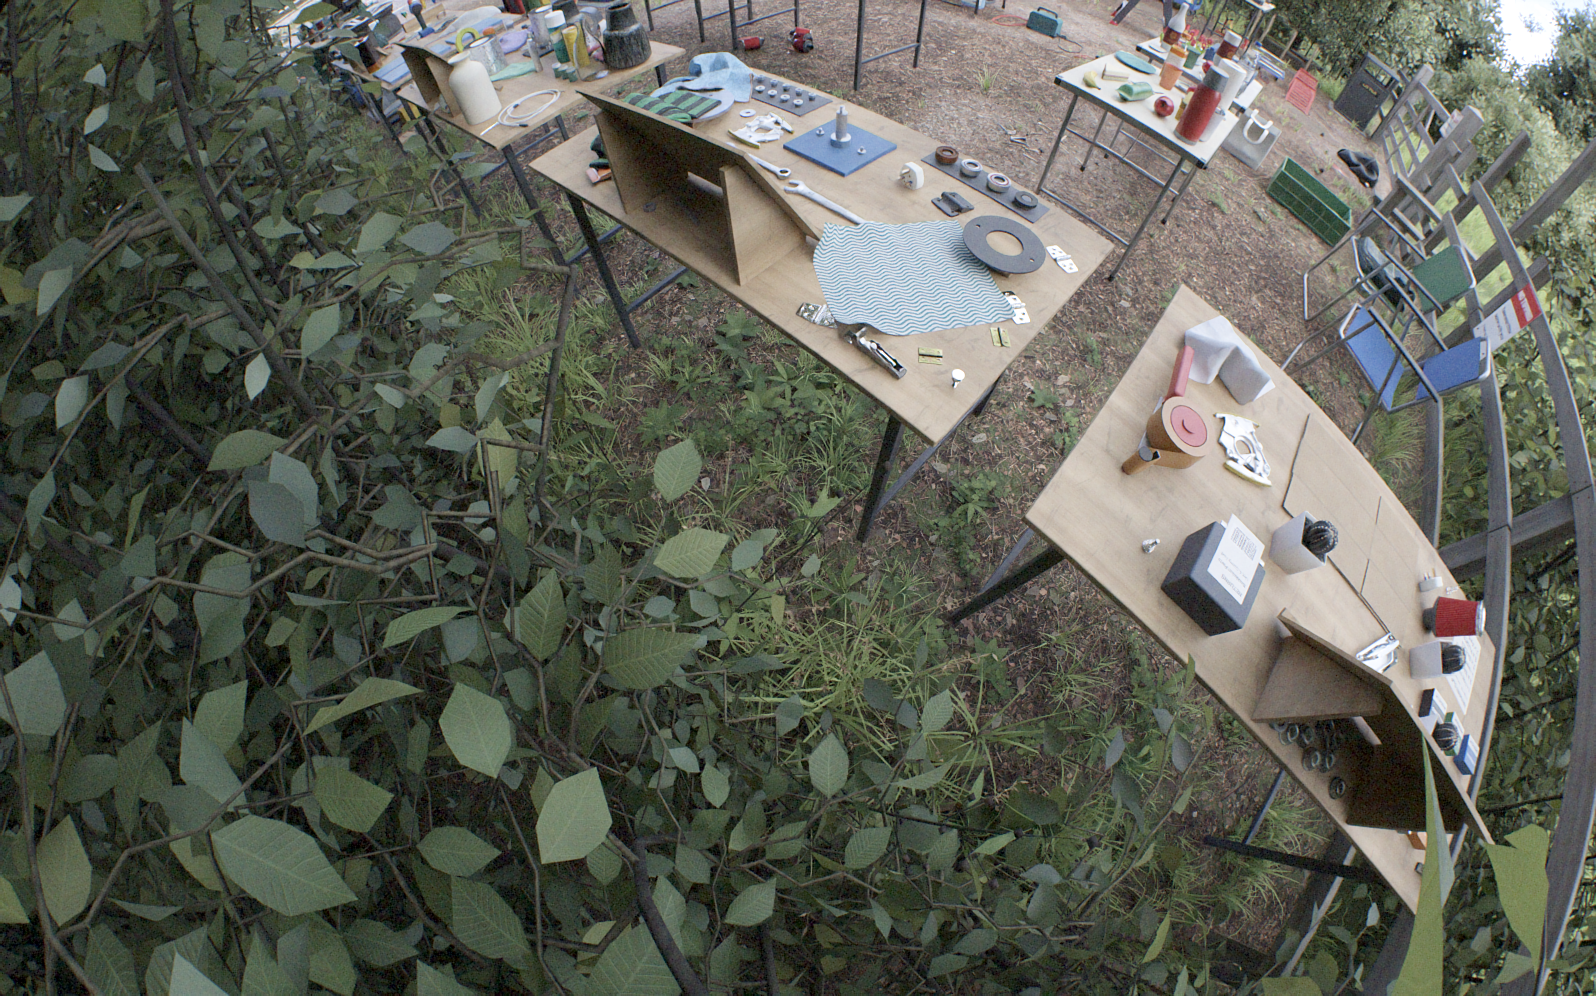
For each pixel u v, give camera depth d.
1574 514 0.471
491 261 1.018
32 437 0.302
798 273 0.853
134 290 0.367
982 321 0.819
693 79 1.110
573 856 0.325
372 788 0.239
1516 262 0.849
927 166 0.976
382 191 0.385
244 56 0.339
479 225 1.978
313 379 0.521
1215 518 0.704
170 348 0.443
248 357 0.962
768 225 0.775
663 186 0.930
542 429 0.475
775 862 1.082
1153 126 1.242
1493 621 0.688
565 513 1.057
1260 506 0.712
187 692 0.241
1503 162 0.926
